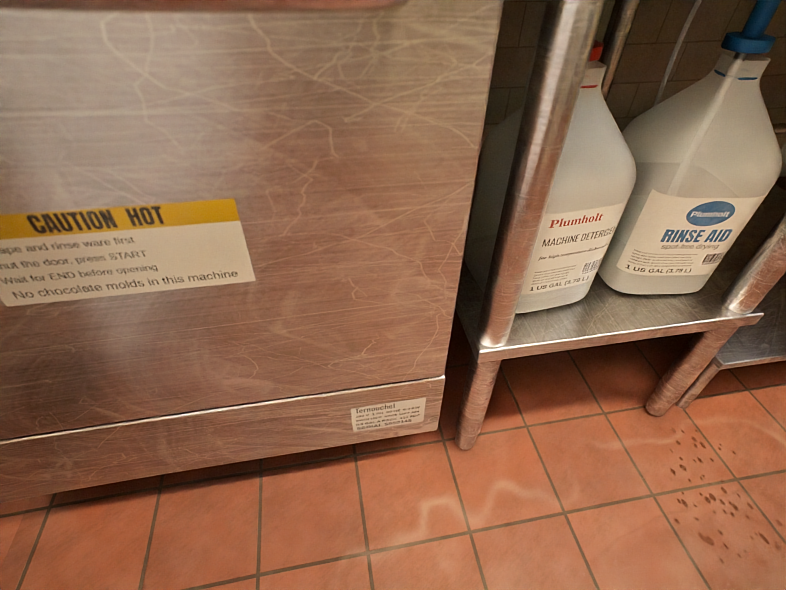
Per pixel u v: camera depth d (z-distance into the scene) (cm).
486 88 32.4
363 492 69.8
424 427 65.2
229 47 27.5
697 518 68.4
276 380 50.9
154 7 21.1
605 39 80.3
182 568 61.6
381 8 23.0
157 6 21.1
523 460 74.3
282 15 26.9
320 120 31.7
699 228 55.1
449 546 64.5
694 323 59.9
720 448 76.9
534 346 56.3
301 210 36.4
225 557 62.7
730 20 92.8
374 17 27.9
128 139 30.1
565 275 56.3
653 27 90.6
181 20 26.1
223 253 37.7
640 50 93.3
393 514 67.5
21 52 25.9
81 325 40.2
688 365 70.5
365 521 66.6
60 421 48.6
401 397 58.6
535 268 53.9
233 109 30.0
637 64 95.3
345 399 56.4
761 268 56.8
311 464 72.8
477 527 66.5
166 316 41.3
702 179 50.4
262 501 68.3
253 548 63.6
